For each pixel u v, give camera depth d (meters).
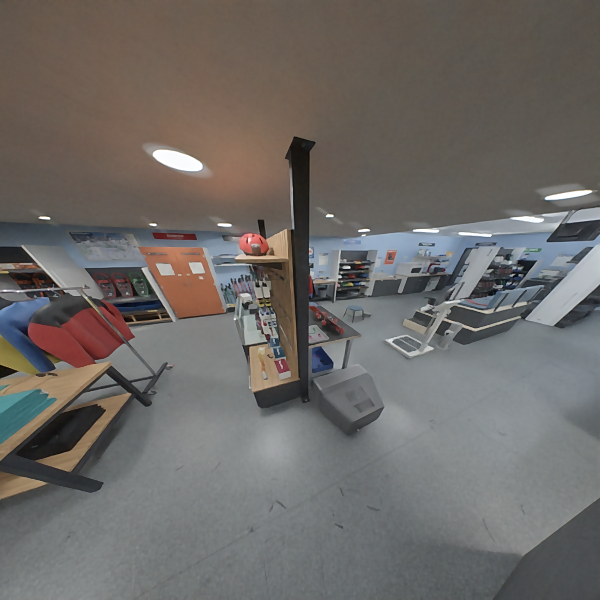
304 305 0.997
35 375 1.050
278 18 0.267
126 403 1.300
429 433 1.309
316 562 0.763
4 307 1.080
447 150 0.609
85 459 0.952
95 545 0.803
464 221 1.992
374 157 0.658
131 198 1.196
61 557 0.771
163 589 0.699
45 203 1.340
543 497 0.970
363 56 0.318
